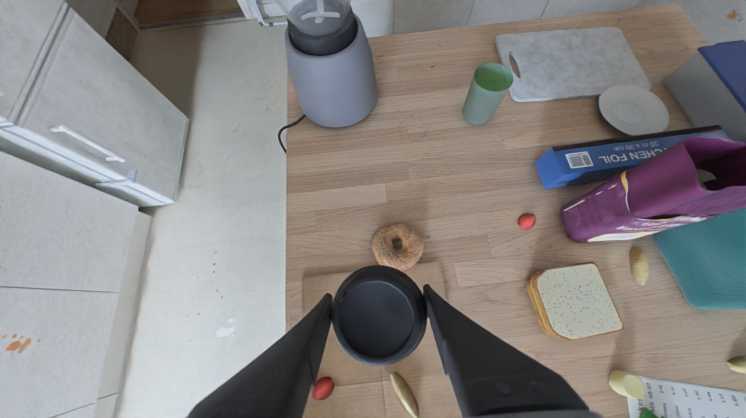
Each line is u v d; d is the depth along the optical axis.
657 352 0.387
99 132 1.090
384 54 0.614
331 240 0.464
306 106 0.503
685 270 0.401
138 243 1.375
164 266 1.384
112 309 1.152
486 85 0.572
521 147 0.516
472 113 0.548
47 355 0.911
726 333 0.392
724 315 0.401
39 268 0.919
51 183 0.983
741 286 0.340
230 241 1.418
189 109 1.746
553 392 0.090
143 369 1.219
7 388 0.805
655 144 0.441
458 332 0.128
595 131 0.522
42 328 0.907
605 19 0.630
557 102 0.550
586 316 0.381
